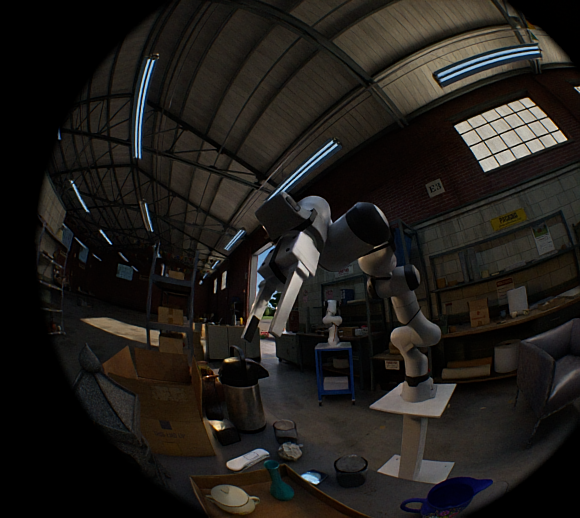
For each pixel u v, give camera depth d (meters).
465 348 1.986
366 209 0.347
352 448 0.875
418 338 0.704
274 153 4.991
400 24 1.536
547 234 1.399
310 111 3.791
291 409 1.612
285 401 1.823
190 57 1.844
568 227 1.108
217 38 1.628
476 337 1.923
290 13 1.435
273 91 3.294
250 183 5.120
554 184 1.284
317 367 1.934
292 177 3.611
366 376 2.338
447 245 2.582
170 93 2.637
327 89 3.248
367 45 2.172
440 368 2.142
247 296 7.930
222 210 7.688
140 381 0.178
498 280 1.900
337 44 2.221
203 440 0.216
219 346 3.323
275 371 3.143
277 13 1.004
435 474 0.360
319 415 1.496
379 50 2.237
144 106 1.151
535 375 0.479
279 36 1.984
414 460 0.439
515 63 1.095
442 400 0.543
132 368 0.288
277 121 4.062
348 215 0.362
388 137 4.018
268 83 3.089
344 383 1.906
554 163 1.271
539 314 0.955
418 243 2.882
